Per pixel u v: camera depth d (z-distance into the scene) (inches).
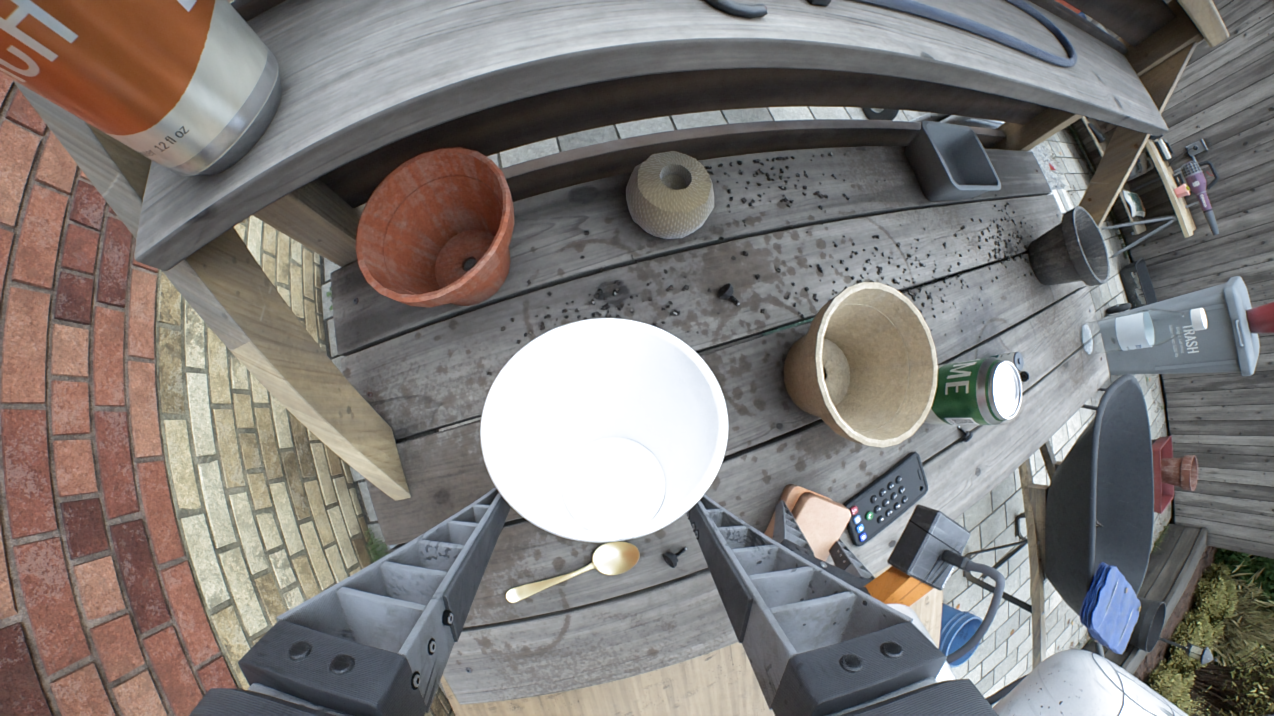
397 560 3.11
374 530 43.77
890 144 19.28
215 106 2.63
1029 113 15.66
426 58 4.06
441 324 13.28
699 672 17.28
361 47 4.02
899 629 2.18
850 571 10.33
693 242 14.48
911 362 11.24
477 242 13.47
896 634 2.14
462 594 3.05
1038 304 16.39
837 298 10.24
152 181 3.40
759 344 14.20
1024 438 15.13
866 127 17.10
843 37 4.80
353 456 10.05
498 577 12.36
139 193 3.36
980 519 51.87
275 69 3.33
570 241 14.06
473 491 12.68
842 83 12.98
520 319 13.56
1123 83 7.63
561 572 12.61
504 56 4.14
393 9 4.16
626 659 12.31
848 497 13.82
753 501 13.50
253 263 6.71
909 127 17.58
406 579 2.91
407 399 12.84
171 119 2.24
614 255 14.14
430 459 12.66
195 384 21.95
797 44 4.77
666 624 12.64
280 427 33.03
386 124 4.19
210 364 24.22
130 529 12.48
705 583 12.97
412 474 12.52
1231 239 36.49
